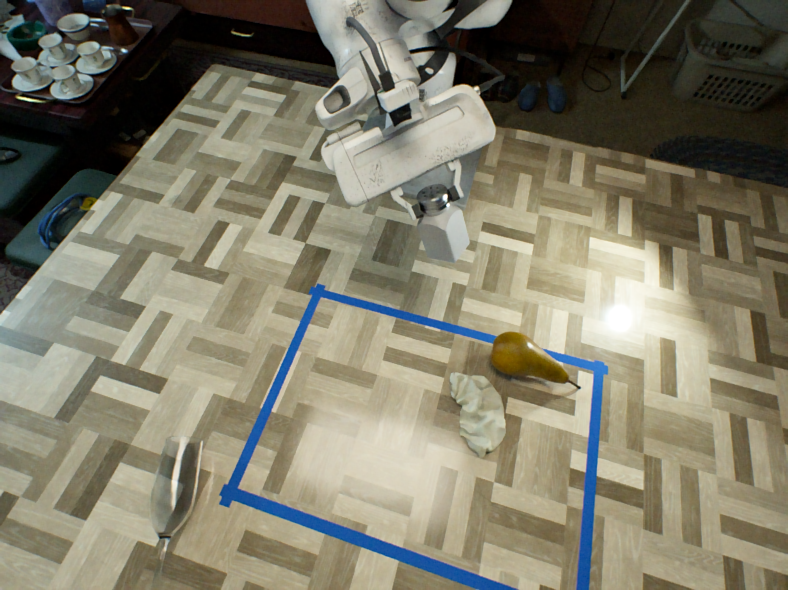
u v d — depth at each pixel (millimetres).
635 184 984
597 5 2336
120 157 1686
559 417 717
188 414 703
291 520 631
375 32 482
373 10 482
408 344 774
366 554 613
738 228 928
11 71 1289
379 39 482
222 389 725
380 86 489
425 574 603
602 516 645
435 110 515
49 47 1257
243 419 701
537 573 607
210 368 742
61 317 782
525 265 865
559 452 689
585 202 953
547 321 805
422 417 711
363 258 863
